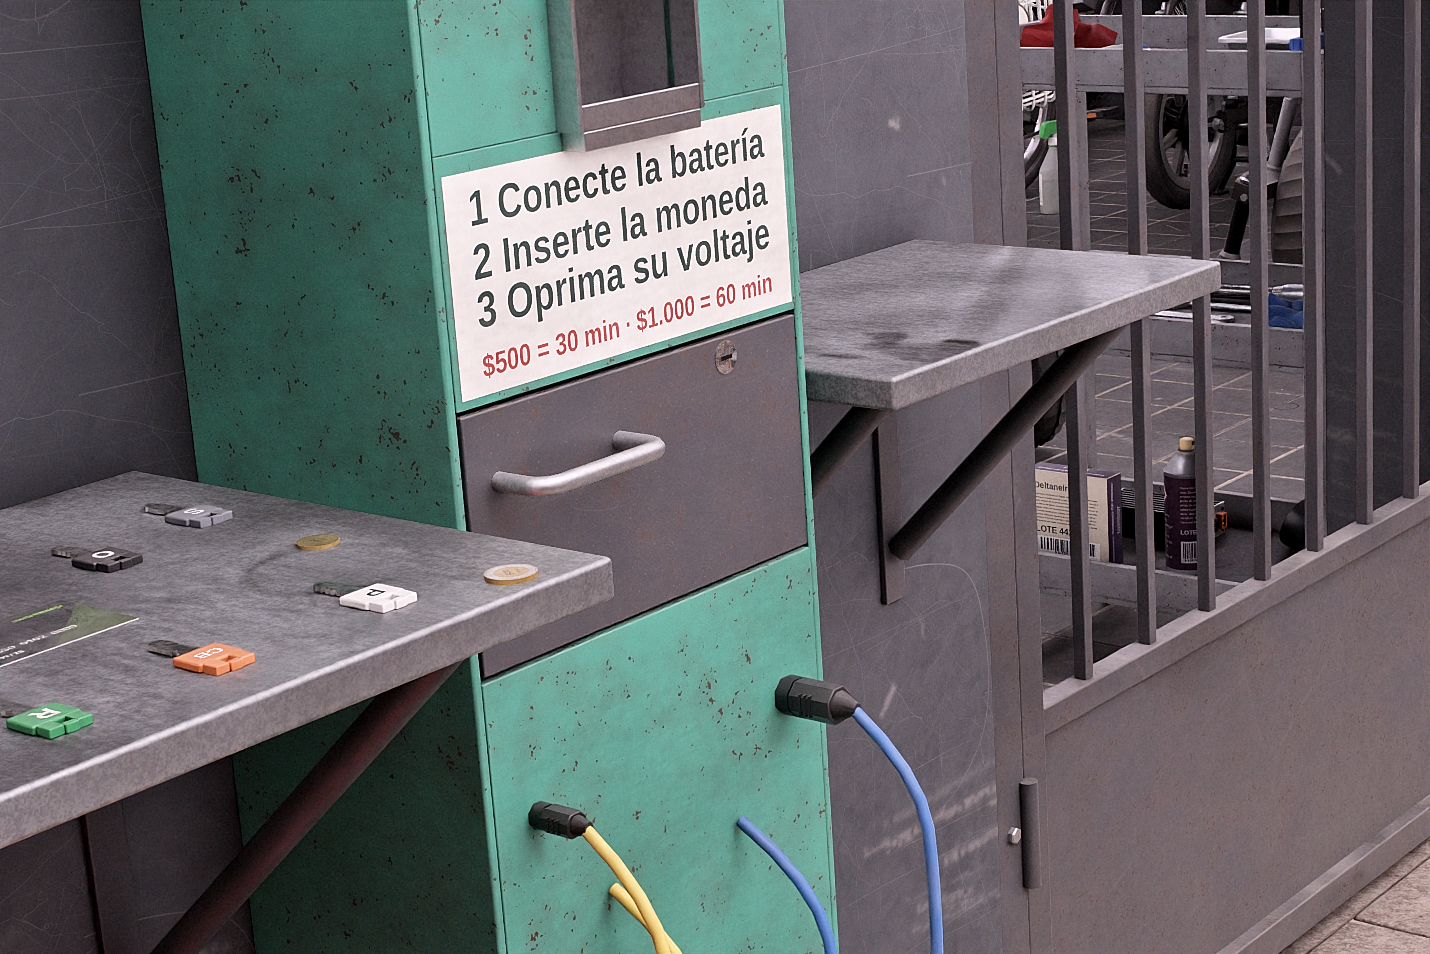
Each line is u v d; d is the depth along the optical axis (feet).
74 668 3.470
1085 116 11.384
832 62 5.885
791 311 4.830
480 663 4.297
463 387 4.180
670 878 4.734
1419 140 8.359
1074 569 7.093
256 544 3.998
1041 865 7.023
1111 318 5.366
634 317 4.477
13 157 4.253
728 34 4.582
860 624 6.223
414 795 4.448
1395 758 8.803
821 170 5.901
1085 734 7.216
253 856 4.229
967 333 5.136
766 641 4.871
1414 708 8.873
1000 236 6.499
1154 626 7.414
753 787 4.892
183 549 3.998
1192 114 7.292
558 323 4.332
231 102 4.316
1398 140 8.979
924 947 6.601
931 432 6.357
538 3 4.210
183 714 3.264
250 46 4.252
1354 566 8.389
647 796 4.656
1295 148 16.548
